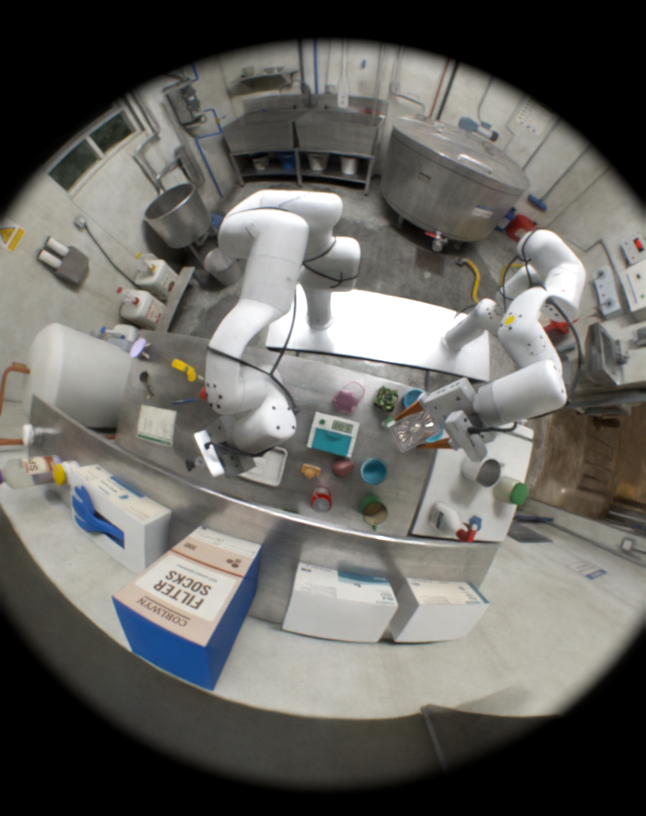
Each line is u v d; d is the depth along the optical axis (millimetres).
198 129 779
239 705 120
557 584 418
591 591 300
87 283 878
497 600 407
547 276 256
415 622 235
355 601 239
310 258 468
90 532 240
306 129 981
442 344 871
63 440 316
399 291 1709
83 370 606
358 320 875
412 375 1685
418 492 766
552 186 788
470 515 810
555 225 1217
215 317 1708
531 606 345
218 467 381
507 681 135
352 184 1764
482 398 306
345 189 1760
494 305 558
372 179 1769
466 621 234
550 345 234
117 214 796
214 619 146
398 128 721
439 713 106
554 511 1253
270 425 342
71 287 759
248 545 298
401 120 731
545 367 212
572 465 1648
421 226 1445
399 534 760
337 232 1734
